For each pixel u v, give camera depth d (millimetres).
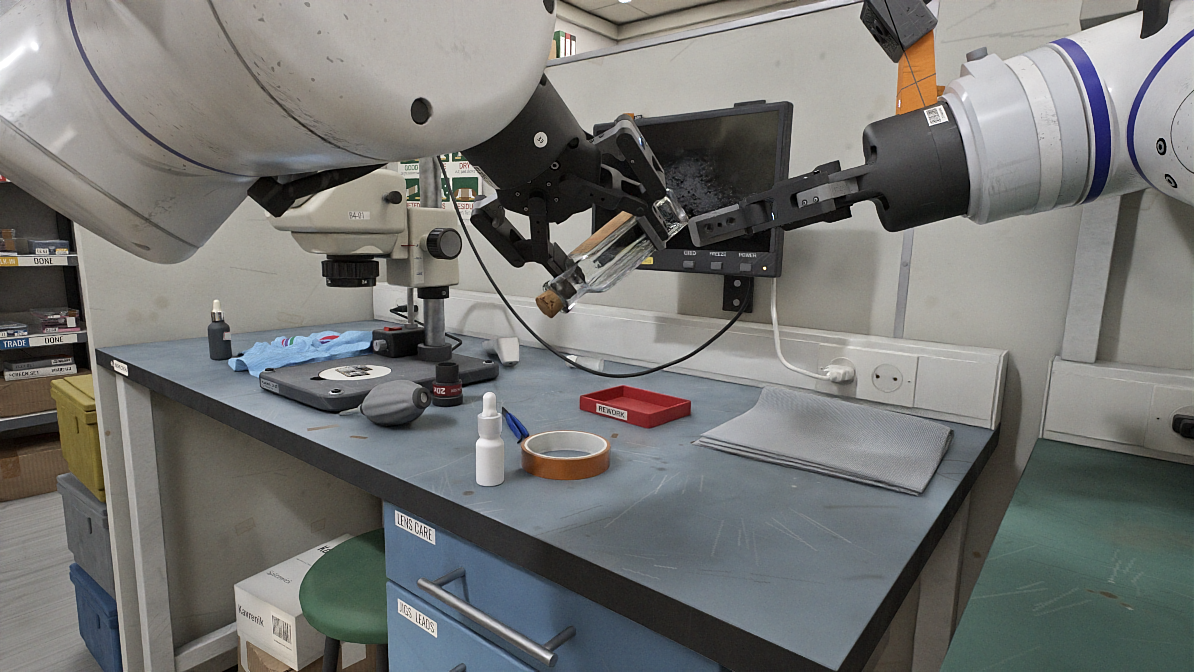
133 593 1255
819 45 883
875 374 831
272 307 1389
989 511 820
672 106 1038
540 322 1212
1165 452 669
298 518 1495
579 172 437
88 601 1395
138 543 1197
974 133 375
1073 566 450
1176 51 317
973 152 379
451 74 165
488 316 1304
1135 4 472
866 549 465
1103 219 685
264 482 1423
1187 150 294
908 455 651
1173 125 303
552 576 467
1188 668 349
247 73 151
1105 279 690
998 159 371
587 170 436
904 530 497
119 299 1178
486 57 172
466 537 528
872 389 836
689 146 800
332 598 900
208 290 1289
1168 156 309
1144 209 695
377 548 1037
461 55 167
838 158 884
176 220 263
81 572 1446
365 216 812
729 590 408
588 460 584
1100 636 373
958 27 780
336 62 145
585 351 1152
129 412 1157
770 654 360
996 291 786
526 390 904
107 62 205
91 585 1395
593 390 911
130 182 244
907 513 527
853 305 894
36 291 2553
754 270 765
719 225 458
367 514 1637
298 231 814
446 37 163
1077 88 355
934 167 389
